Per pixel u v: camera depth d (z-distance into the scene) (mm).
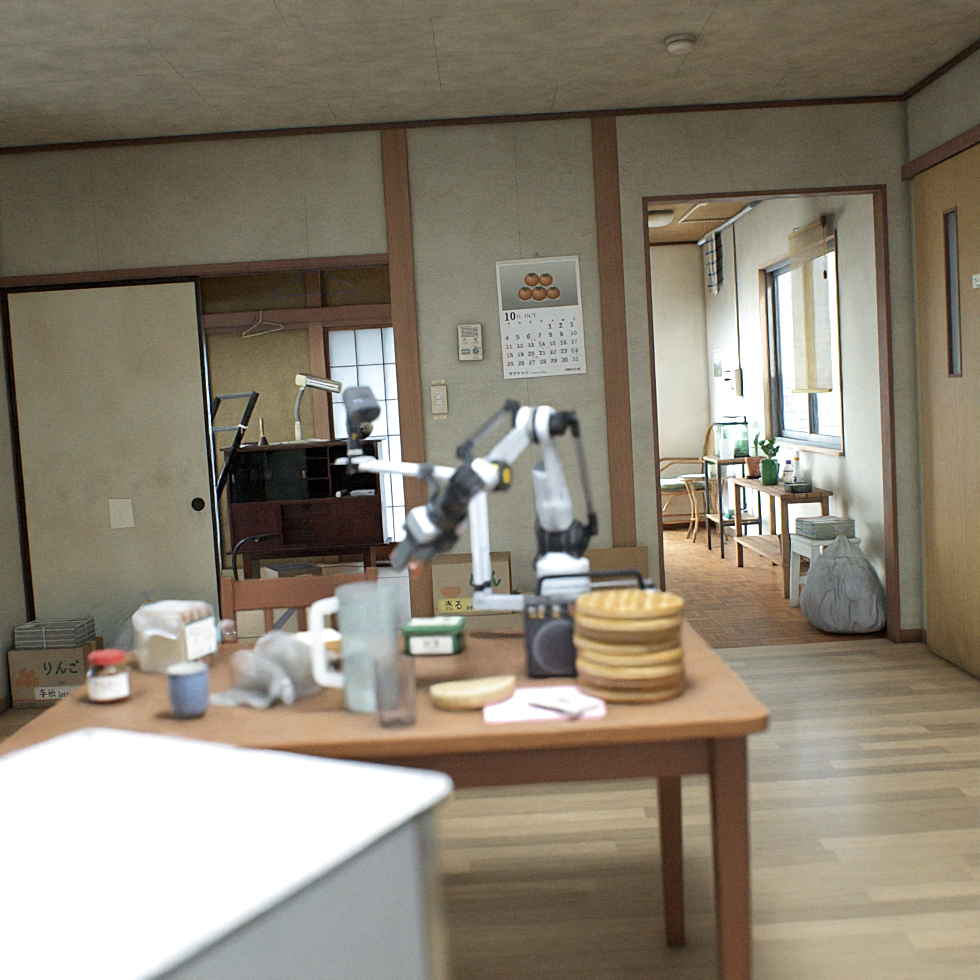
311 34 3629
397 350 4921
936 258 4513
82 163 4871
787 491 6243
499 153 4871
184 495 4993
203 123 4666
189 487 4990
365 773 989
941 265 4468
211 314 8499
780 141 4856
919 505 4972
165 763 1048
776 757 3594
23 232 4892
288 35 3624
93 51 3655
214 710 1895
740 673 4666
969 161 4152
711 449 9258
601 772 1742
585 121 4861
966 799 3135
